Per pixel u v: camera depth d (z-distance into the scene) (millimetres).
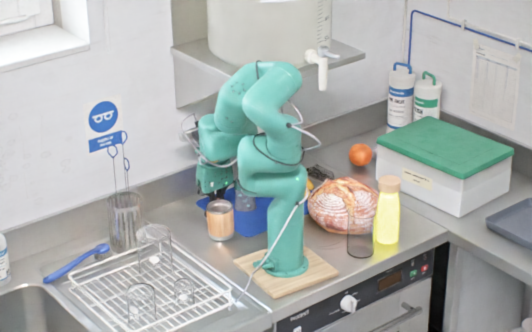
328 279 2807
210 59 2893
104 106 2920
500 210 3128
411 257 2966
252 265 2845
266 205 3162
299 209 2724
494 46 3286
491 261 2929
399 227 3046
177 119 3101
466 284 3193
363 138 3576
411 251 2956
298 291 2758
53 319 2792
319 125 3464
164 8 2926
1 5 2809
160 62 2986
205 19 3023
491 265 3241
